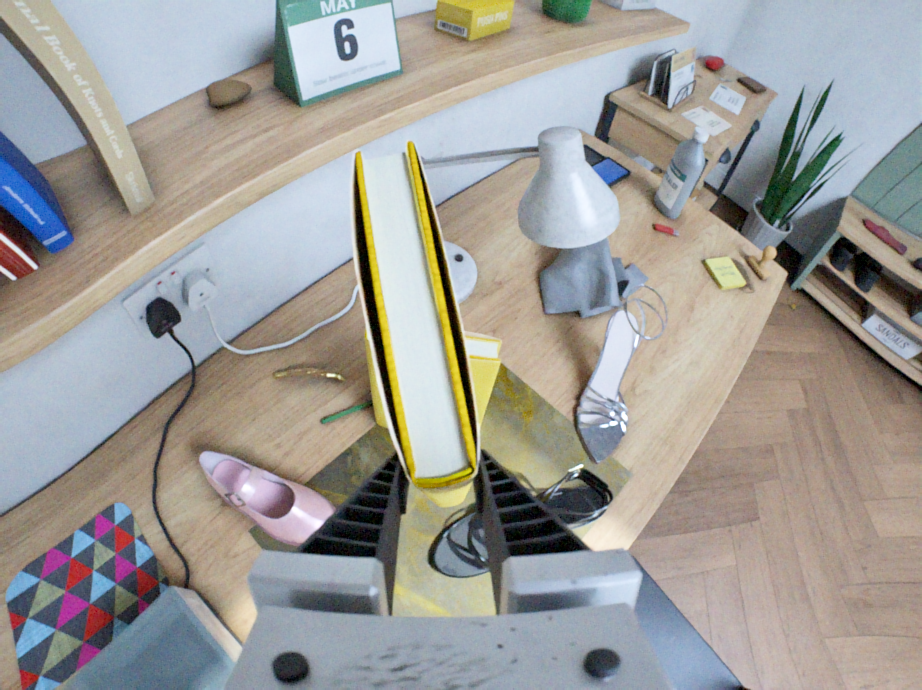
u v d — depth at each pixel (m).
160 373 0.660
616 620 0.074
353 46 0.402
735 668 1.100
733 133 1.185
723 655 1.121
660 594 0.829
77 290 0.268
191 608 0.435
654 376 0.780
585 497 0.640
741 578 1.261
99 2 0.314
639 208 1.027
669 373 0.786
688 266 0.941
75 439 0.569
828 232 1.842
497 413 0.714
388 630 0.073
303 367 0.702
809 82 1.690
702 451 1.513
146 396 0.659
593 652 0.065
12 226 0.275
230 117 0.393
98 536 0.524
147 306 0.553
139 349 0.595
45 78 0.261
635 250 0.946
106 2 0.317
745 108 1.325
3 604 0.472
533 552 0.109
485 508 0.145
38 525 0.521
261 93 0.421
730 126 1.203
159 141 0.370
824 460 1.522
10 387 0.447
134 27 0.339
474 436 0.180
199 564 0.535
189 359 0.700
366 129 0.399
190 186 0.334
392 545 0.124
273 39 0.459
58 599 0.477
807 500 1.424
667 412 0.743
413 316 0.175
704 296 0.898
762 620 1.182
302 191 0.677
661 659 0.751
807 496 1.433
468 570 0.575
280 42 0.367
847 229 1.646
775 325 1.883
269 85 0.432
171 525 0.557
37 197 0.254
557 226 0.564
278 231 0.692
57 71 0.214
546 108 1.044
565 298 0.833
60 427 0.535
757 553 1.309
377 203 0.193
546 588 0.085
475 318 0.808
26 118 0.324
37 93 0.320
